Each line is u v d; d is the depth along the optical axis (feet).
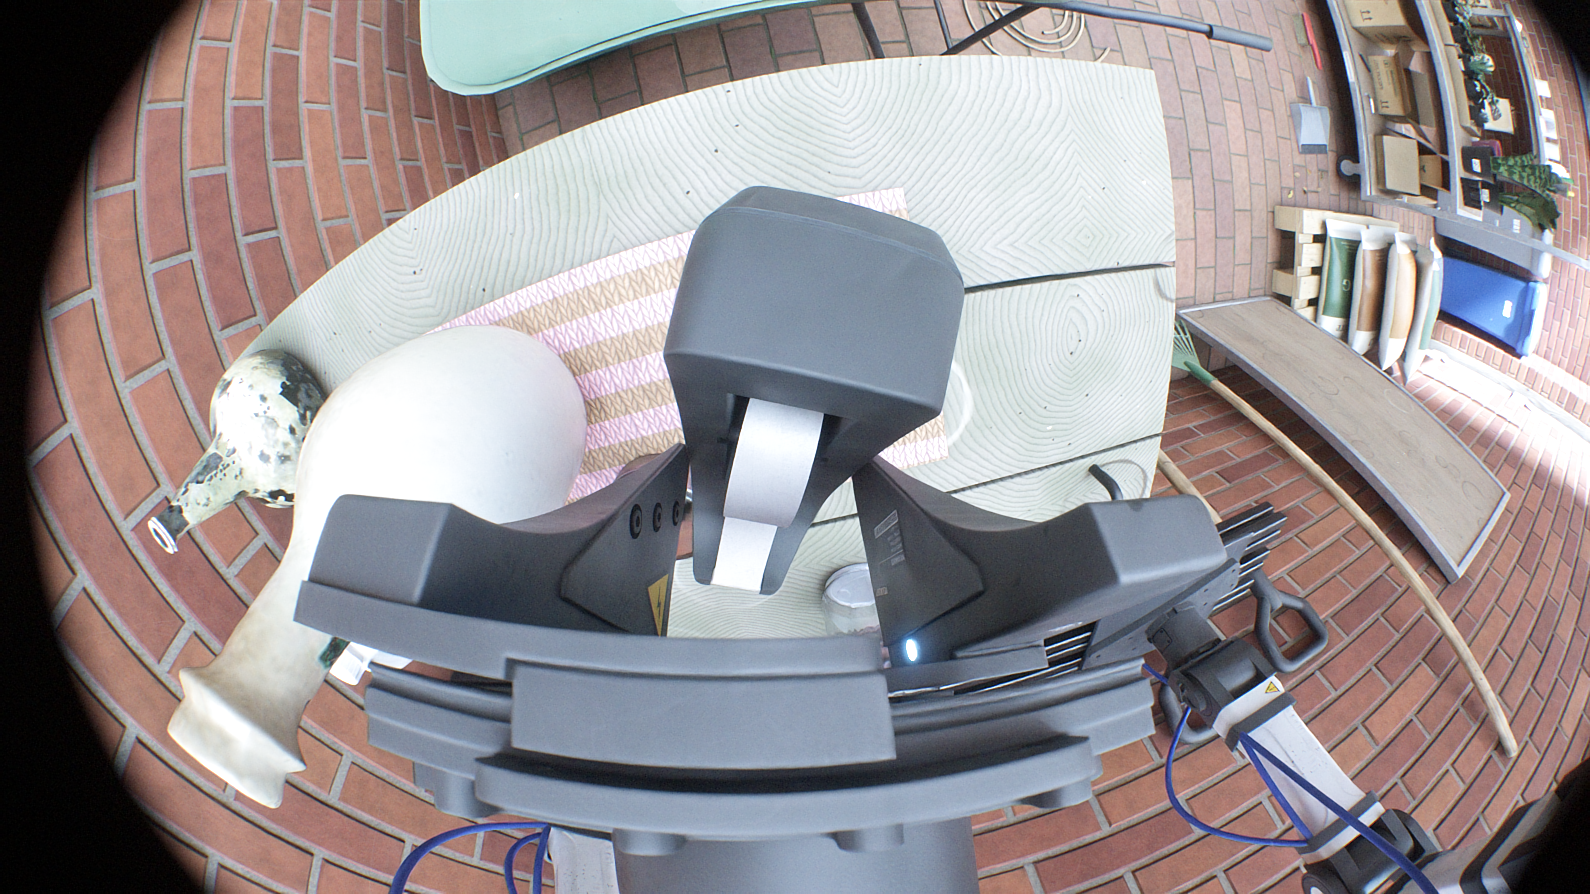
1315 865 0.331
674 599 1.139
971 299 0.847
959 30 2.439
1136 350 0.960
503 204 0.603
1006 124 0.674
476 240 0.623
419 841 0.607
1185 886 0.788
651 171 0.638
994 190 0.740
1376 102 2.087
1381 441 2.165
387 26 0.805
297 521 0.255
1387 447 2.108
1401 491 1.811
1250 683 0.920
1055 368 0.952
